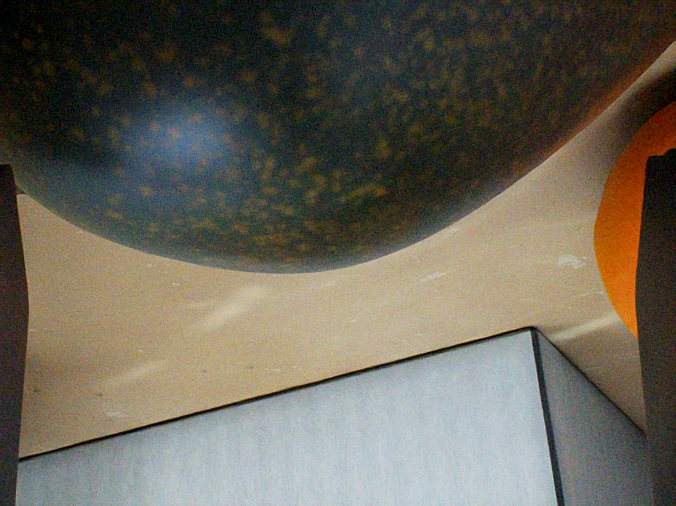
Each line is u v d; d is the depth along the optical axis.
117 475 0.394
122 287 0.317
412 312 0.342
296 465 0.369
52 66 0.138
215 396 0.381
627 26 0.153
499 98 0.146
